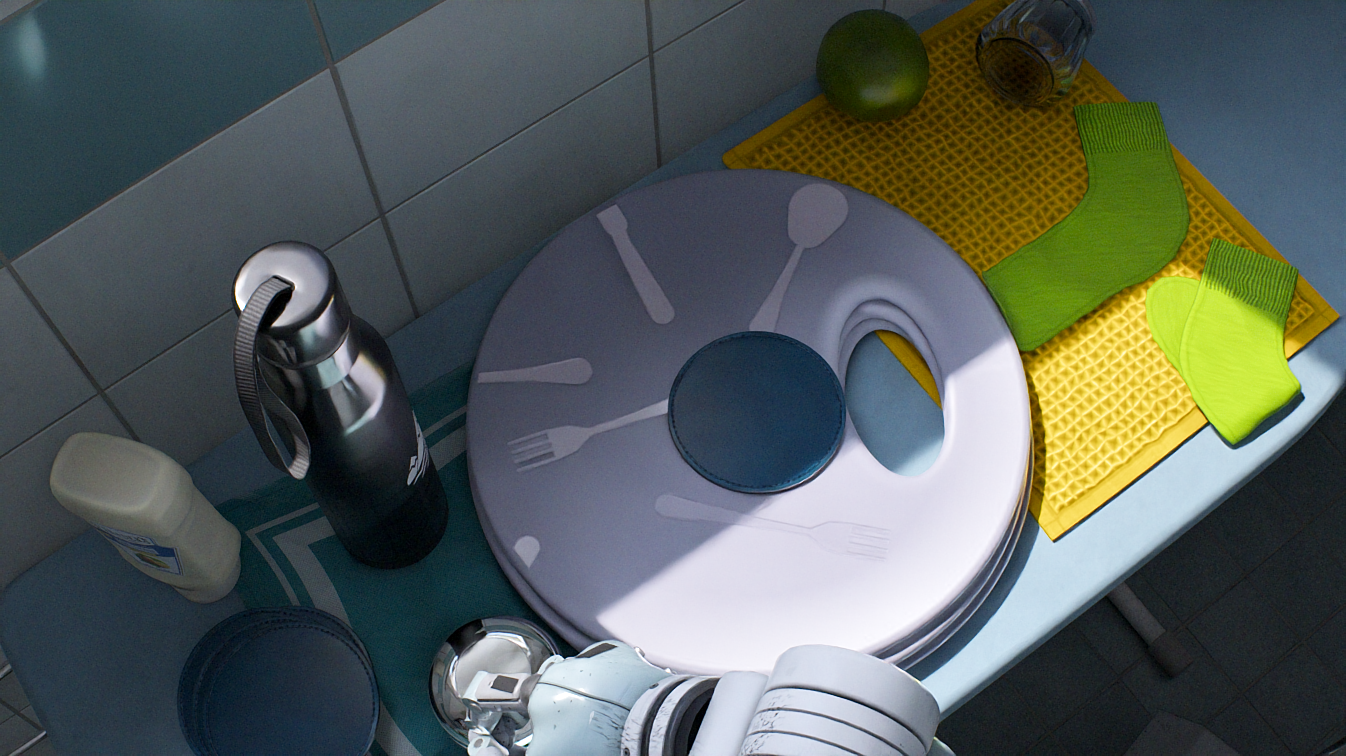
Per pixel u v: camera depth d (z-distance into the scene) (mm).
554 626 896
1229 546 1846
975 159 1036
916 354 978
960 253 1007
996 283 991
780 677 615
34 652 920
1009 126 1046
